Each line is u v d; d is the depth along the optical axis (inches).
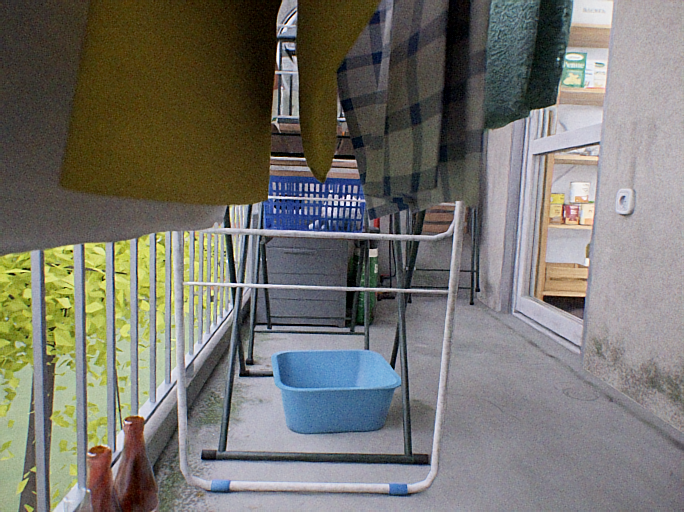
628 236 64.14
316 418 49.48
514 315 106.08
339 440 48.92
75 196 11.61
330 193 67.20
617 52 67.98
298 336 84.46
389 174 16.40
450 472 43.93
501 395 62.03
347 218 69.31
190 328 58.24
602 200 70.33
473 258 115.90
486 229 118.66
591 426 54.27
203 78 9.93
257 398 58.19
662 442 51.19
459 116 16.89
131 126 8.37
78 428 31.34
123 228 14.04
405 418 46.45
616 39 68.32
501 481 42.83
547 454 47.79
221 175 12.03
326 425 49.89
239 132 13.19
